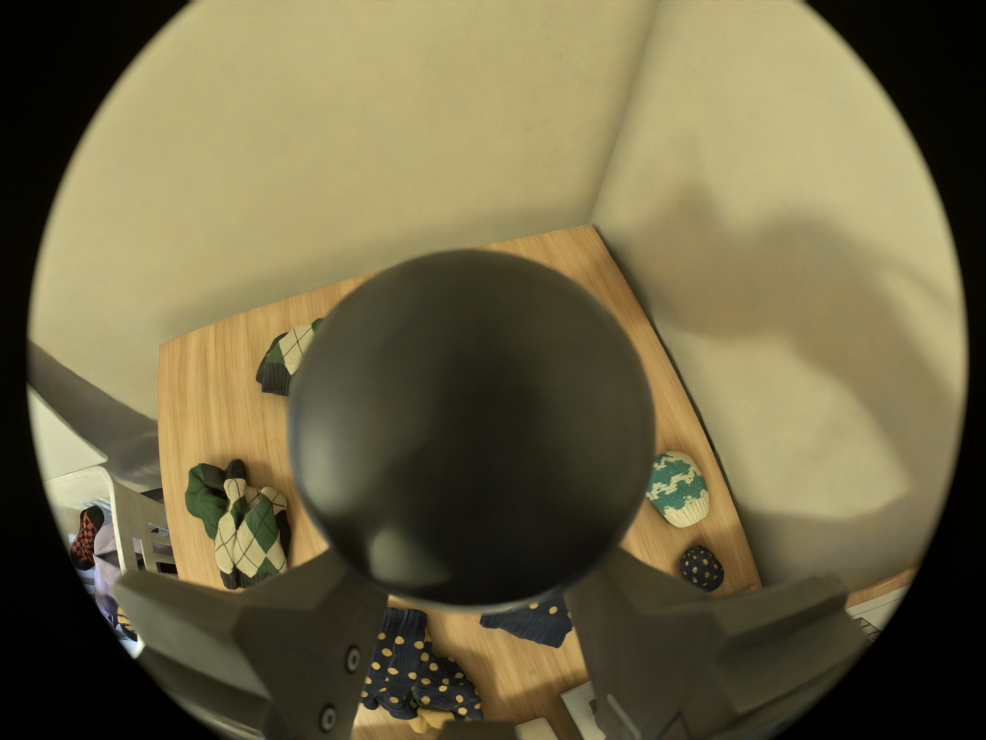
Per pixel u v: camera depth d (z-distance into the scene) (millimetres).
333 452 65
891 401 203
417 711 263
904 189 149
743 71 242
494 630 330
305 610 57
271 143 312
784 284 295
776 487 350
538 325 67
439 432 66
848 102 163
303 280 494
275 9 198
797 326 292
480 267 68
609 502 66
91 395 459
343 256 488
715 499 397
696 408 469
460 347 67
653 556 369
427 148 393
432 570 65
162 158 258
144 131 222
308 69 263
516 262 69
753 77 235
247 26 199
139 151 235
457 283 67
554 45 318
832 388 264
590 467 67
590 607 85
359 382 66
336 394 66
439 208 478
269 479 372
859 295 219
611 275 513
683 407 442
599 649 77
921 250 151
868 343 219
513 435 66
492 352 67
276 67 247
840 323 244
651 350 471
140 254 329
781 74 207
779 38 188
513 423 67
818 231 241
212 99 240
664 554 370
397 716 253
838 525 264
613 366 67
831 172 208
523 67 335
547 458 66
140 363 470
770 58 208
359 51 268
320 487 65
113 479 477
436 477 66
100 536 506
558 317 68
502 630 331
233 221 367
